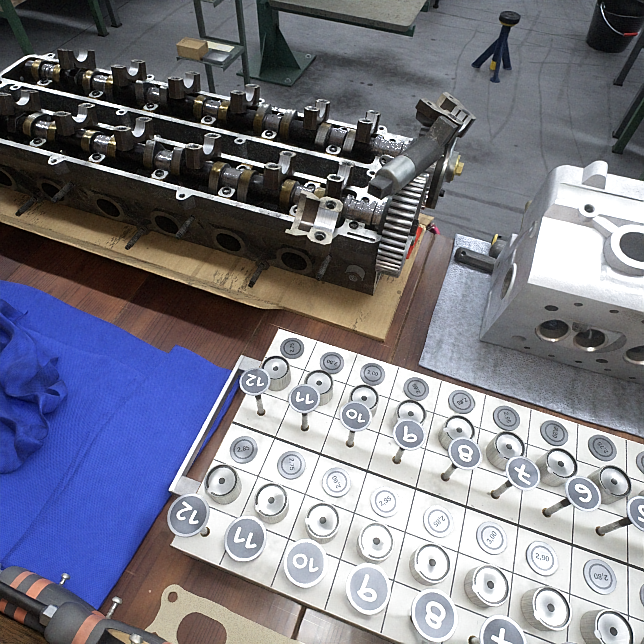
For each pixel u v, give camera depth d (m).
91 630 0.315
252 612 0.421
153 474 0.479
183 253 0.661
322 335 0.596
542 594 0.375
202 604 0.422
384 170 0.447
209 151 0.575
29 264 0.652
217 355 0.575
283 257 0.601
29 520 0.458
